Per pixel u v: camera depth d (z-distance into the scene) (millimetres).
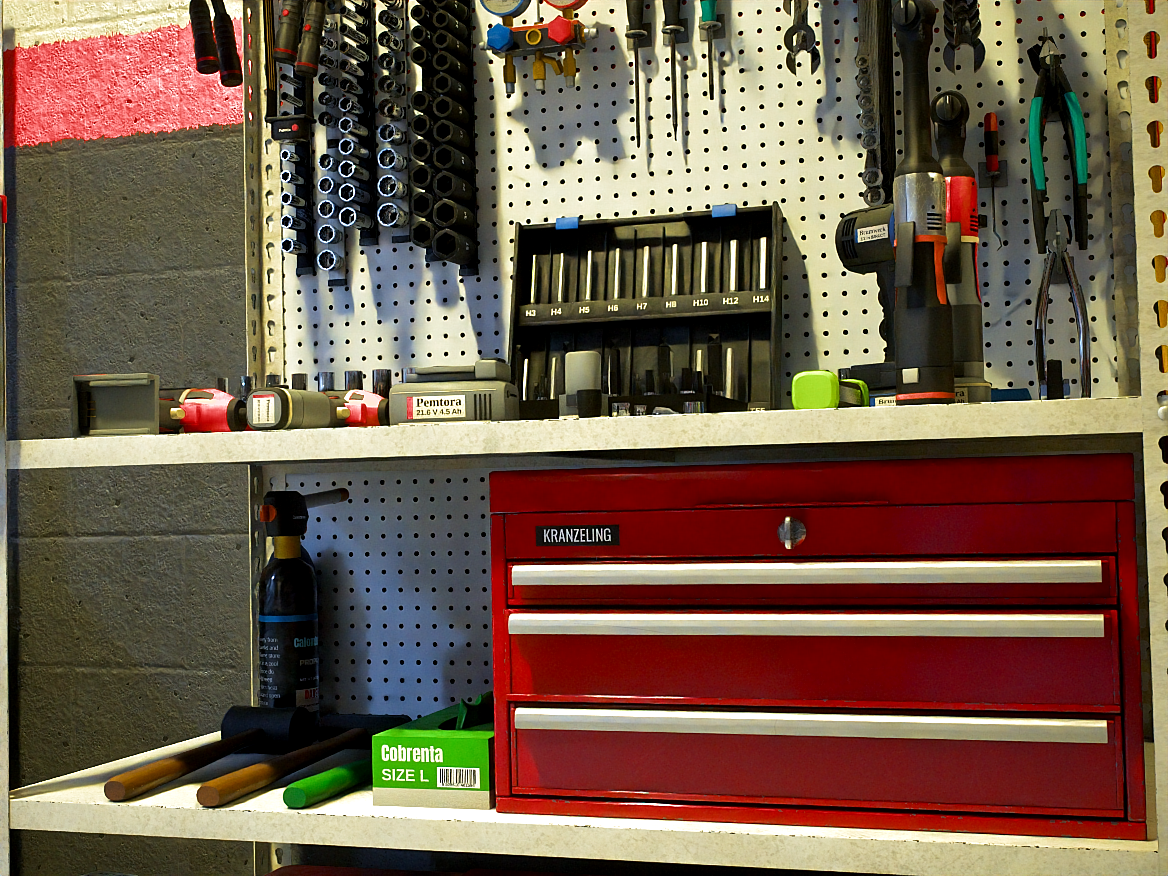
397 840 1480
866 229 1655
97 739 2372
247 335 2191
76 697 2386
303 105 2206
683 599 1438
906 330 1418
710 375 1810
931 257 1414
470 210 2128
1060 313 1893
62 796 1629
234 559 2309
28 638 2416
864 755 1385
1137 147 1292
